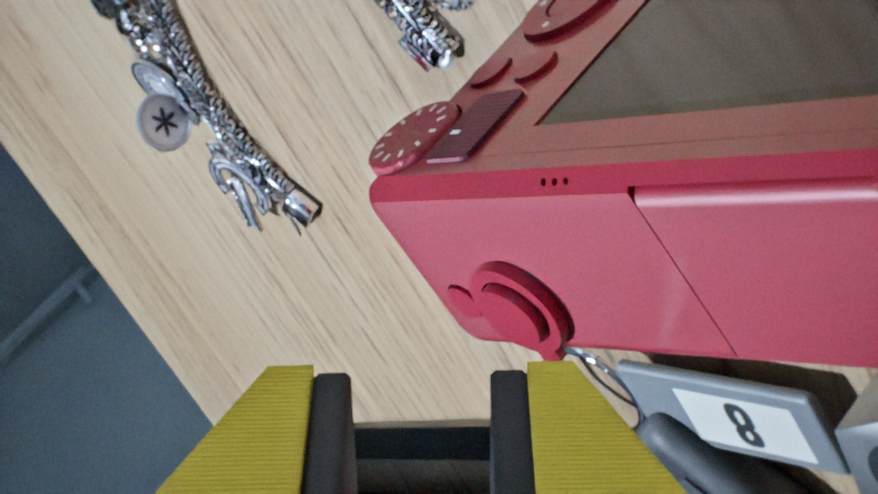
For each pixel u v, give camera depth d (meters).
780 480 0.372
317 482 0.086
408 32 0.341
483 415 0.455
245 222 0.464
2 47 0.482
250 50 0.394
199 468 0.087
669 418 0.373
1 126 0.526
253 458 0.087
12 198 2.220
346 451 0.090
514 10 0.319
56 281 2.278
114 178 0.499
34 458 1.957
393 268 0.427
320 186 0.420
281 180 0.428
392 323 0.450
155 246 0.517
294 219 0.439
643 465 0.086
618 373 0.377
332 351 0.489
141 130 0.422
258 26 0.383
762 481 0.370
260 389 0.093
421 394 0.471
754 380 0.358
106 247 0.544
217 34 0.398
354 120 0.386
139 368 2.001
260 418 0.090
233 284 0.500
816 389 0.346
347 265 0.443
